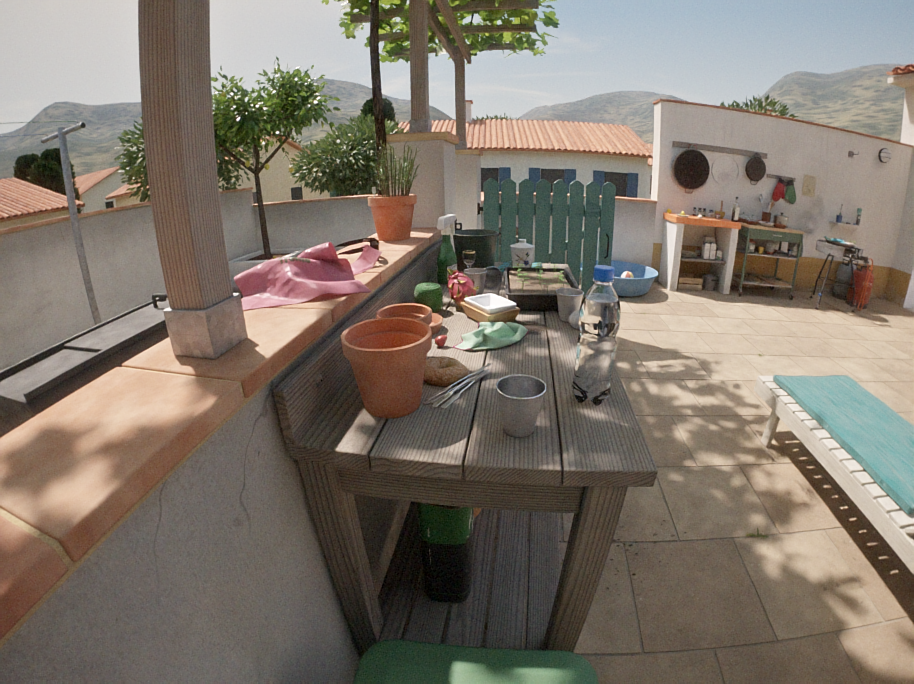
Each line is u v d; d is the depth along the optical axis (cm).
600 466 51.8
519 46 254.2
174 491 36.2
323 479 61.6
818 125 375.9
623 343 307.0
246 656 44.3
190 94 41.6
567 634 69.3
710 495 151.2
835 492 138.4
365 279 90.0
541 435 59.2
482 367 76.7
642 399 229.1
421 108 165.2
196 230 46.8
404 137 160.2
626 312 375.3
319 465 60.6
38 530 21.7
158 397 41.5
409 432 60.7
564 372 77.7
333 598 74.4
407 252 119.2
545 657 54.5
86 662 22.1
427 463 54.5
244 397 47.2
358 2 184.1
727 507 143.3
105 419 36.4
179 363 50.2
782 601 98.9
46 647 19.1
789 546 118.6
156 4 35.3
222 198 462.2
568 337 93.9
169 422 36.9
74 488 26.2
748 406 212.6
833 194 403.0
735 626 95.2
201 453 40.9
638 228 469.4
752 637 90.4
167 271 48.4
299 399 58.3
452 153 180.1
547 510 59.5
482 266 152.7
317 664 64.6
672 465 172.4
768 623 93.4
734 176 424.4
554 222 293.2
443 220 131.2
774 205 421.6
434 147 160.2
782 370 251.8
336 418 64.0
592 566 60.7
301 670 58.4
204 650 36.7
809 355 272.4
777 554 116.7
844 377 166.9
